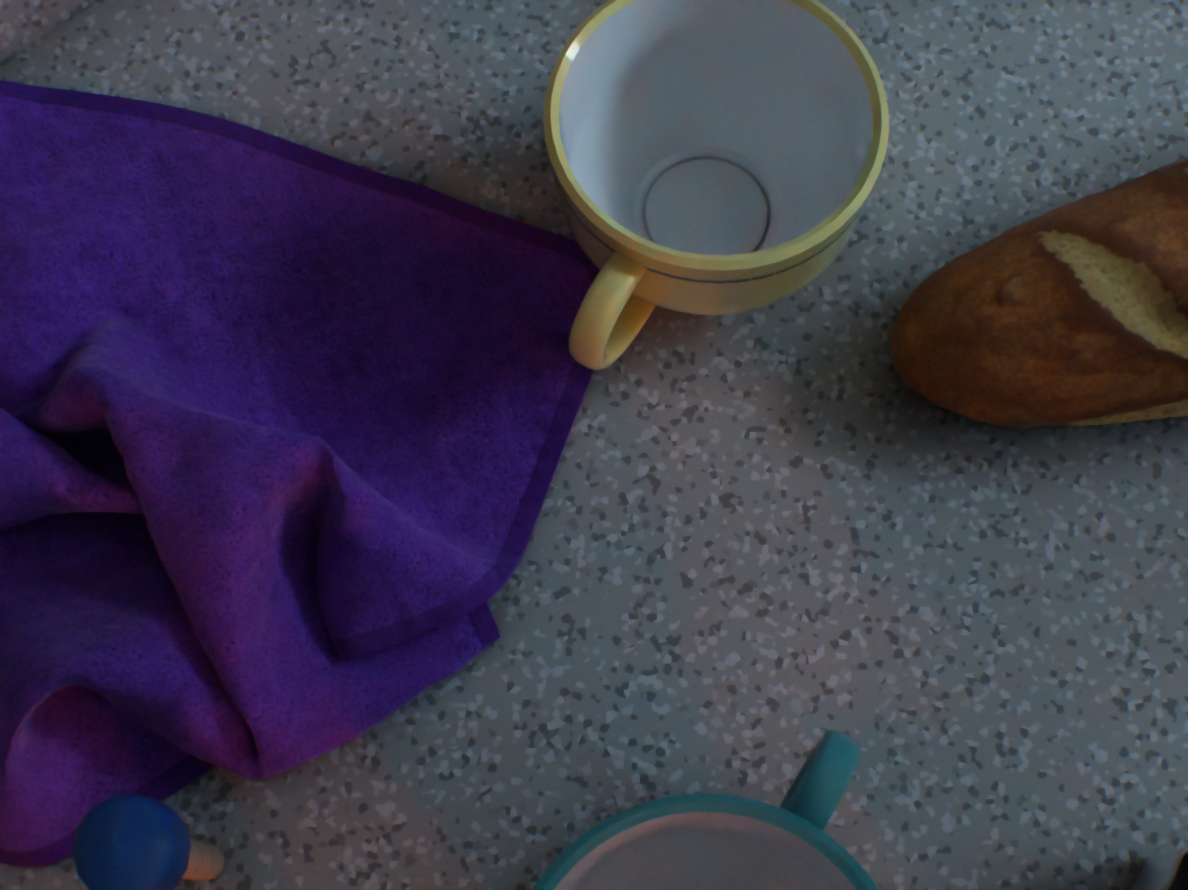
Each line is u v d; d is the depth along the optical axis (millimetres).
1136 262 373
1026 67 444
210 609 361
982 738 382
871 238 427
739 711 386
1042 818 376
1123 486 403
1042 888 370
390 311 418
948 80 443
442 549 378
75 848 311
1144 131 437
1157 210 380
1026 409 385
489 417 409
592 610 395
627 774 381
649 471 406
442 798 380
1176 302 370
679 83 418
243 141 437
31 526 396
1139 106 440
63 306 414
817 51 390
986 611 393
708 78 417
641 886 357
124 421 362
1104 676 387
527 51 448
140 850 308
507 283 422
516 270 423
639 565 398
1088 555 397
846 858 313
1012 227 428
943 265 424
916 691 387
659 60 410
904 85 443
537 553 400
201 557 359
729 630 392
